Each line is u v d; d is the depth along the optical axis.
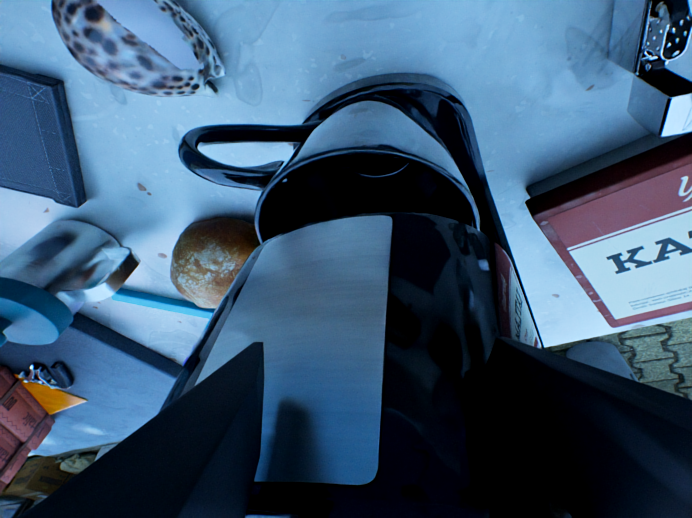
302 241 0.118
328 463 0.061
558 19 0.208
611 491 0.050
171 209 0.330
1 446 0.559
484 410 0.069
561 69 0.225
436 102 0.225
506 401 0.070
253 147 0.280
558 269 0.341
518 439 0.066
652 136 0.244
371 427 0.065
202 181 0.306
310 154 0.140
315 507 0.054
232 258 0.303
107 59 0.201
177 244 0.315
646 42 0.182
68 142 0.280
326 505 0.054
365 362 0.076
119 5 0.189
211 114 0.264
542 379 0.060
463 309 0.089
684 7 0.163
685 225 0.246
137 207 0.331
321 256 0.107
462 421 0.067
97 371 0.519
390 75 0.228
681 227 0.247
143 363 0.492
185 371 0.100
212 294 0.312
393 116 0.171
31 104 0.258
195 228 0.311
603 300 0.303
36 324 0.294
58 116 0.262
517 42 0.217
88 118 0.275
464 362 0.077
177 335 0.478
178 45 0.206
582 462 0.054
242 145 0.279
